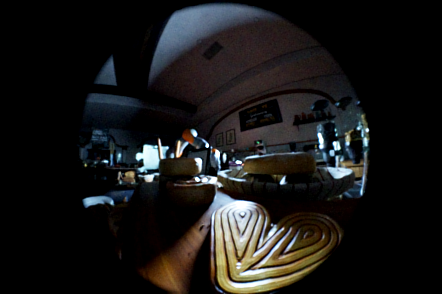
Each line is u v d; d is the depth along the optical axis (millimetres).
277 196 106
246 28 630
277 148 2228
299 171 119
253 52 1288
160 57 1093
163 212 70
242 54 1402
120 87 1210
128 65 755
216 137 4114
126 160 3877
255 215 58
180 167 125
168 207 83
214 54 1413
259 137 2652
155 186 155
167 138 6566
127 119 2814
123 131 3653
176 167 122
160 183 152
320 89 1085
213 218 59
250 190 139
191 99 3388
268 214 56
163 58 1163
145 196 97
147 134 5221
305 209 53
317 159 1113
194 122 5017
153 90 2221
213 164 958
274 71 1512
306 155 114
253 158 208
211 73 2113
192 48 1135
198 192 93
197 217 72
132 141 4262
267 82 1995
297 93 1655
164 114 3527
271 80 1875
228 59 1599
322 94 1057
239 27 627
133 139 4325
